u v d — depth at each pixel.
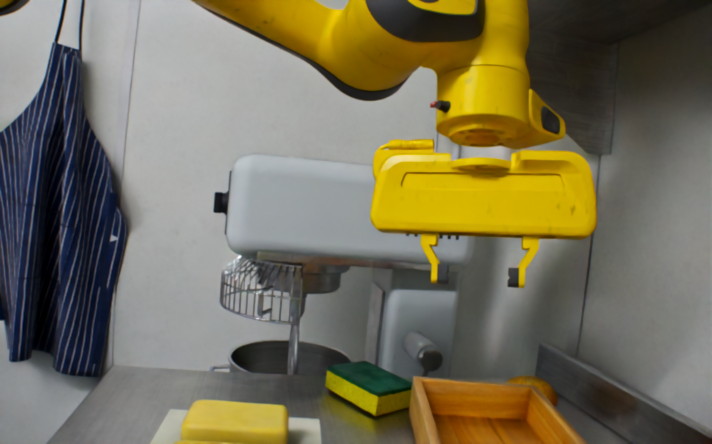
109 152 1.323
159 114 1.339
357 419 0.569
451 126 0.456
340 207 0.875
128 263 1.348
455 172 0.447
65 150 1.214
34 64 1.275
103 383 0.590
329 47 0.501
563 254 0.802
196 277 1.381
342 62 0.491
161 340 1.374
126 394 0.567
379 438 0.525
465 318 1.166
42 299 1.303
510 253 0.981
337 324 1.455
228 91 1.366
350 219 0.879
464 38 0.418
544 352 0.742
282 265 0.893
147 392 0.581
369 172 0.888
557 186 0.422
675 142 0.581
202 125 1.360
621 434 0.560
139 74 1.324
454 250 0.915
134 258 1.350
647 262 0.614
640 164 0.640
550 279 0.833
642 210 0.630
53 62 1.232
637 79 0.654
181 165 1.357
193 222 1.371
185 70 1.344
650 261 0.608
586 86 0.706
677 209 0.571
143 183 1.343
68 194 1.227
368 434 0.533
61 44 1.239
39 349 1.314
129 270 1.350
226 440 0.435
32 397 1.322
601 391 0.604
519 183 0.432
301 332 1.439
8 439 1.316
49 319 1.316
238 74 1.368
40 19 1.270
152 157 1.343
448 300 0.961
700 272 0.530
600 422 0.601
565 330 0.775
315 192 0.867
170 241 1.364
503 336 0.976
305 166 0.868
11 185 1.254
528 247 0.427
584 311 0.733
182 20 1.334
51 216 1.289
